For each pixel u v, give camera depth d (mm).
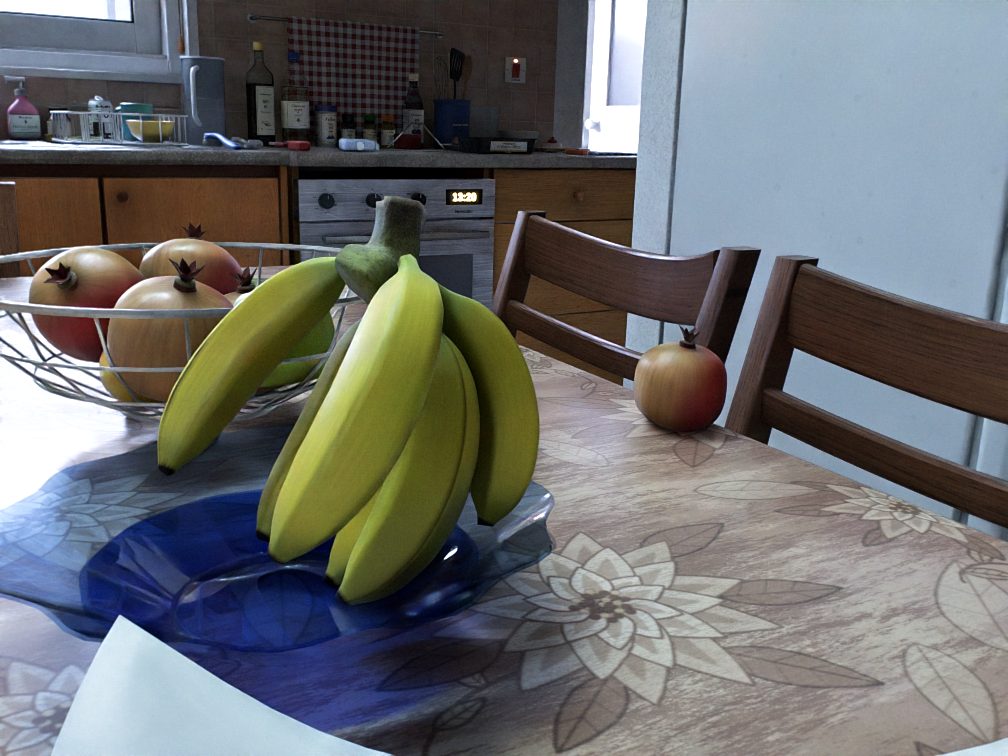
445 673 409
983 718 389
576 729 374
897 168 1285
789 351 850
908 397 1308
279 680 400
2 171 2173
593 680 407
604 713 384
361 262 441
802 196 1427
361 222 2612
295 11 2984
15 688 389
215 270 772
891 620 466
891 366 785
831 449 809
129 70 2832
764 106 1472
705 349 754
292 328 485
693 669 418
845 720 385
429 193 2697
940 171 1232
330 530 359
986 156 1177
